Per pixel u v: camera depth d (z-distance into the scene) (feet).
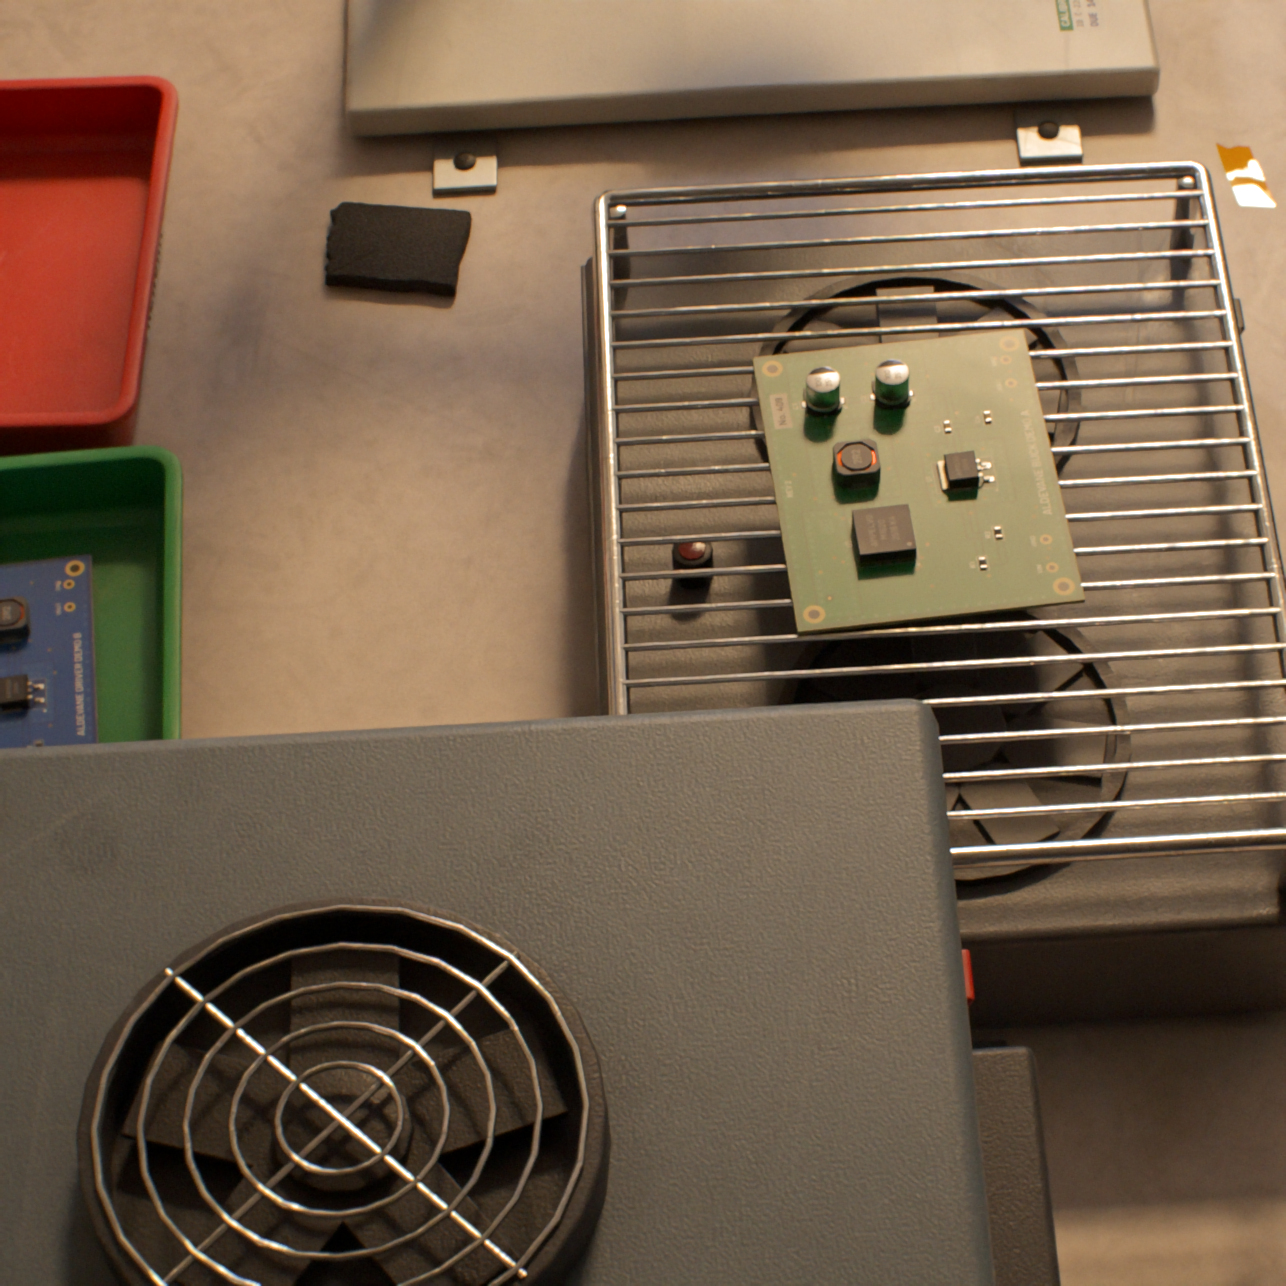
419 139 3.931
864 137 3.919
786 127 3.931
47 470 3.552
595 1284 2.186
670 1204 2.218
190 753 2.429
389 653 3.512
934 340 3.344
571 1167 2.231
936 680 3.245
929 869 2.363
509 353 3.741
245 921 2.293
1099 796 3.160
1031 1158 2.643
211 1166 2.235
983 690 3.237
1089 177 3.481
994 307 3.521
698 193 3.474
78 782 2.416
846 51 3.917
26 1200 2.226
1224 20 4.022
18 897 2.361
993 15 3.948
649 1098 2.263
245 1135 2.222
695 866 2.367
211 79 3.996
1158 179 3.488
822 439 3.275
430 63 3.919
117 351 3.742
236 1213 2.164
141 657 3.502
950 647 3.267
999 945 3.095
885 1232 2.204
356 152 3.922
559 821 2.390
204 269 3.822
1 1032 2.299
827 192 3.478
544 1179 2.226
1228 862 3.131
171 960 2.330
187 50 4.025
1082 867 3.131
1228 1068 3.217
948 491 3.236
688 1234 2.205
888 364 3.282
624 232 3.491
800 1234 2.204
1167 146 3.904
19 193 3.884
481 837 2.384
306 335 3.762
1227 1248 3.109
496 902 2.353
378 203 3.875
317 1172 2.179
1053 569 3.181
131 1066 2.259
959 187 3.482
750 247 3.429
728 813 2.391
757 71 3.901
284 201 3.880
